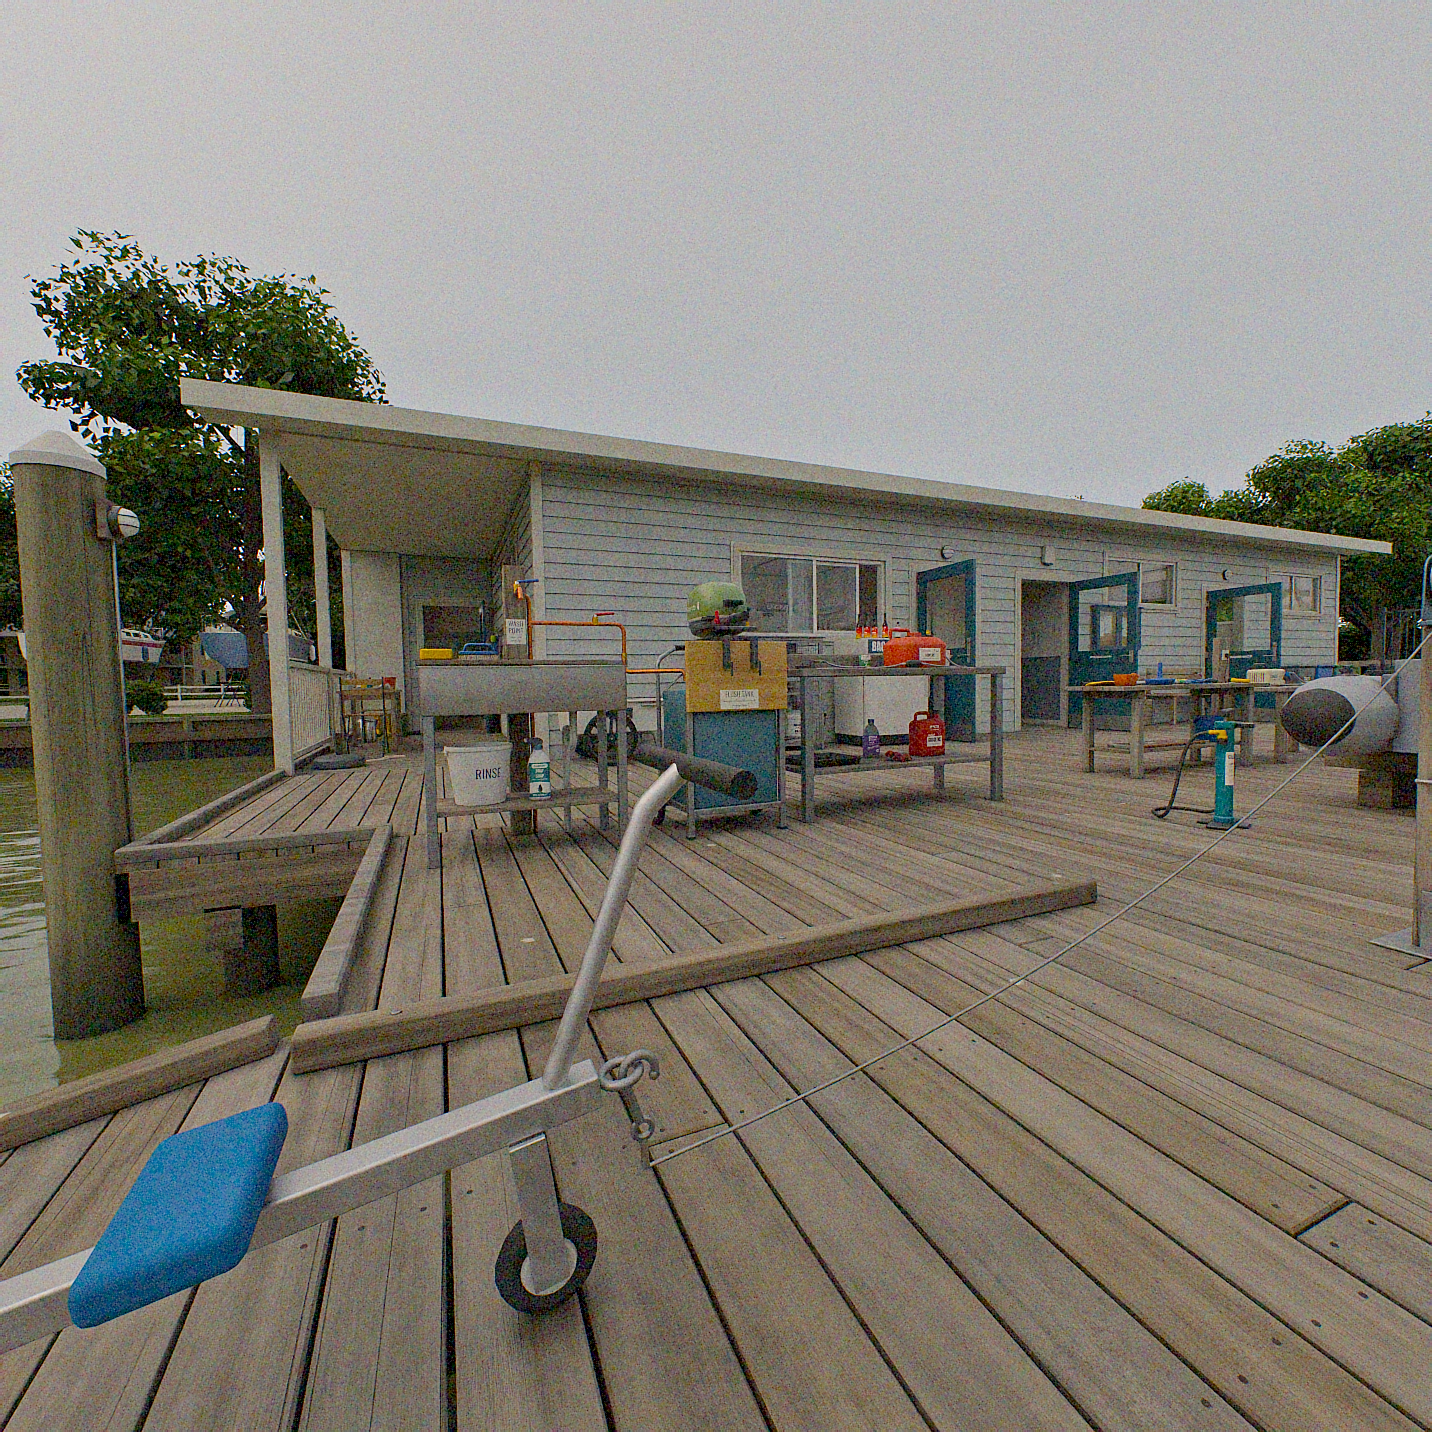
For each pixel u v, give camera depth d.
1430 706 1.673
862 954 1.739
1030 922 1.947
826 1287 0.787
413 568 10.547
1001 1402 0.658
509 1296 0.737
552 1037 1.357
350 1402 0.669
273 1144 0.676
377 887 2.402
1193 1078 1.181
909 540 8.106
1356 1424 0.634
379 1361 0.709
